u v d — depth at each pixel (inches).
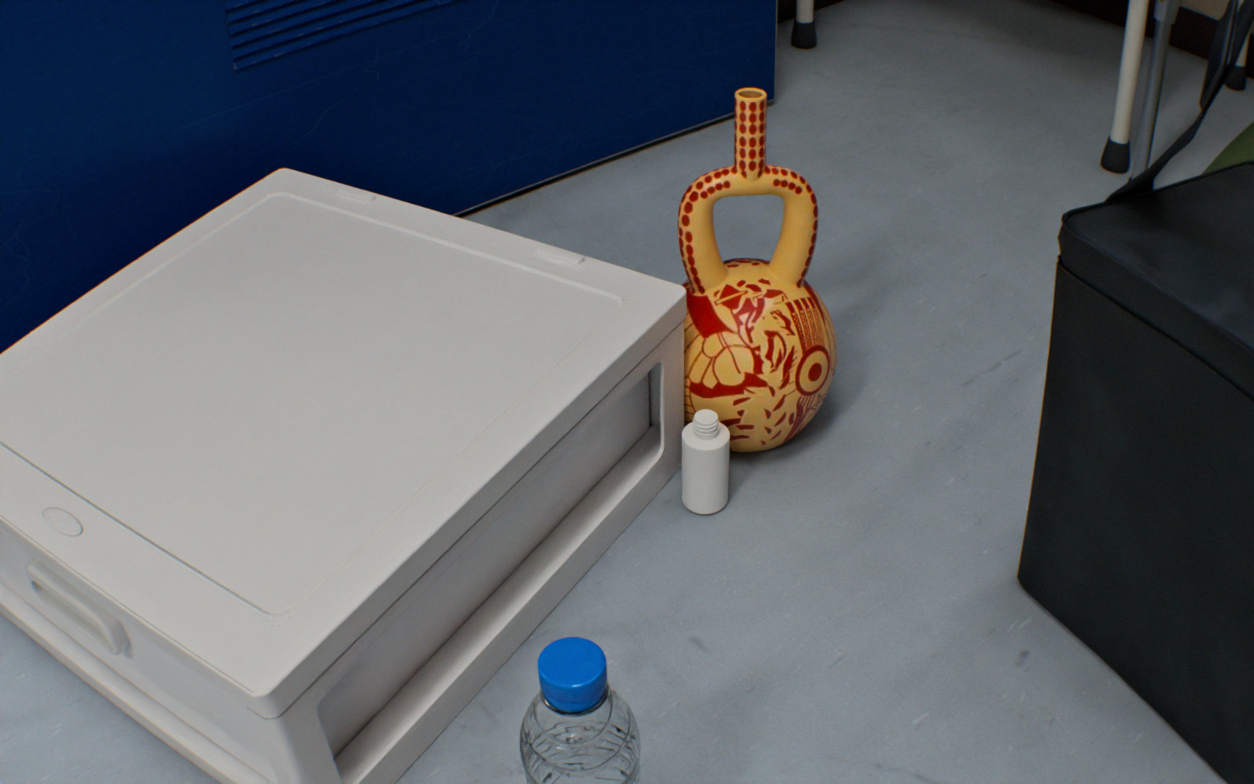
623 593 36.33
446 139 50.96
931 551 37.30
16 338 42.44
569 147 55.37
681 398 38.92
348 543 28.80
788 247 38.28
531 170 54.68
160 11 39.91
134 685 32.08
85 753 31.42
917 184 55.60
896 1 75.48
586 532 36.52
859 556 37.25
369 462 31.08
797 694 33.19
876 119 61.11
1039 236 51.95
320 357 34.70
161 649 28.75
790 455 40.99
